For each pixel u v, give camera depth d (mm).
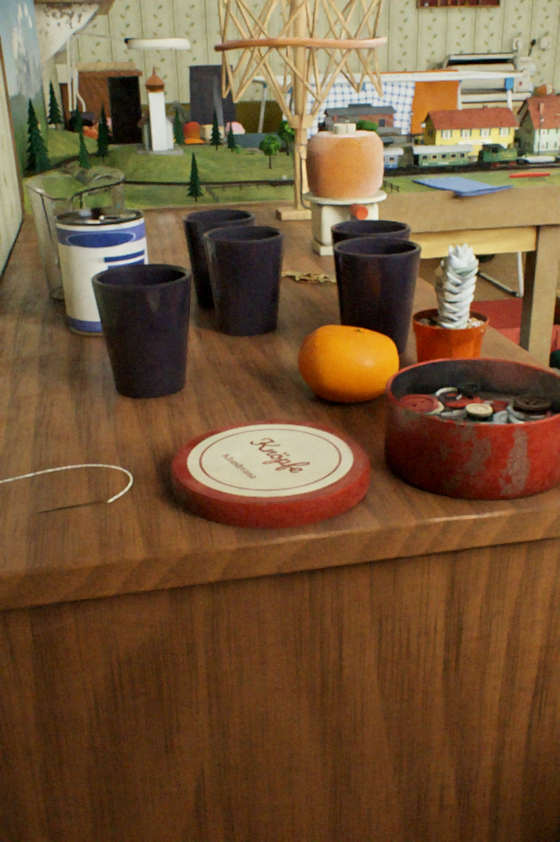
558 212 1496
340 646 496
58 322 814
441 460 480
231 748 508
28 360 716
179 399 630
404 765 541
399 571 484
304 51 1083
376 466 524
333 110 2214
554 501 479
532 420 513
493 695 534
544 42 5274
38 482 514
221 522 464
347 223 790
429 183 1534
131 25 4815
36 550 444
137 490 502
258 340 752
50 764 486
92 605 453
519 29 5241
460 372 565
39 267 1022
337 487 470
